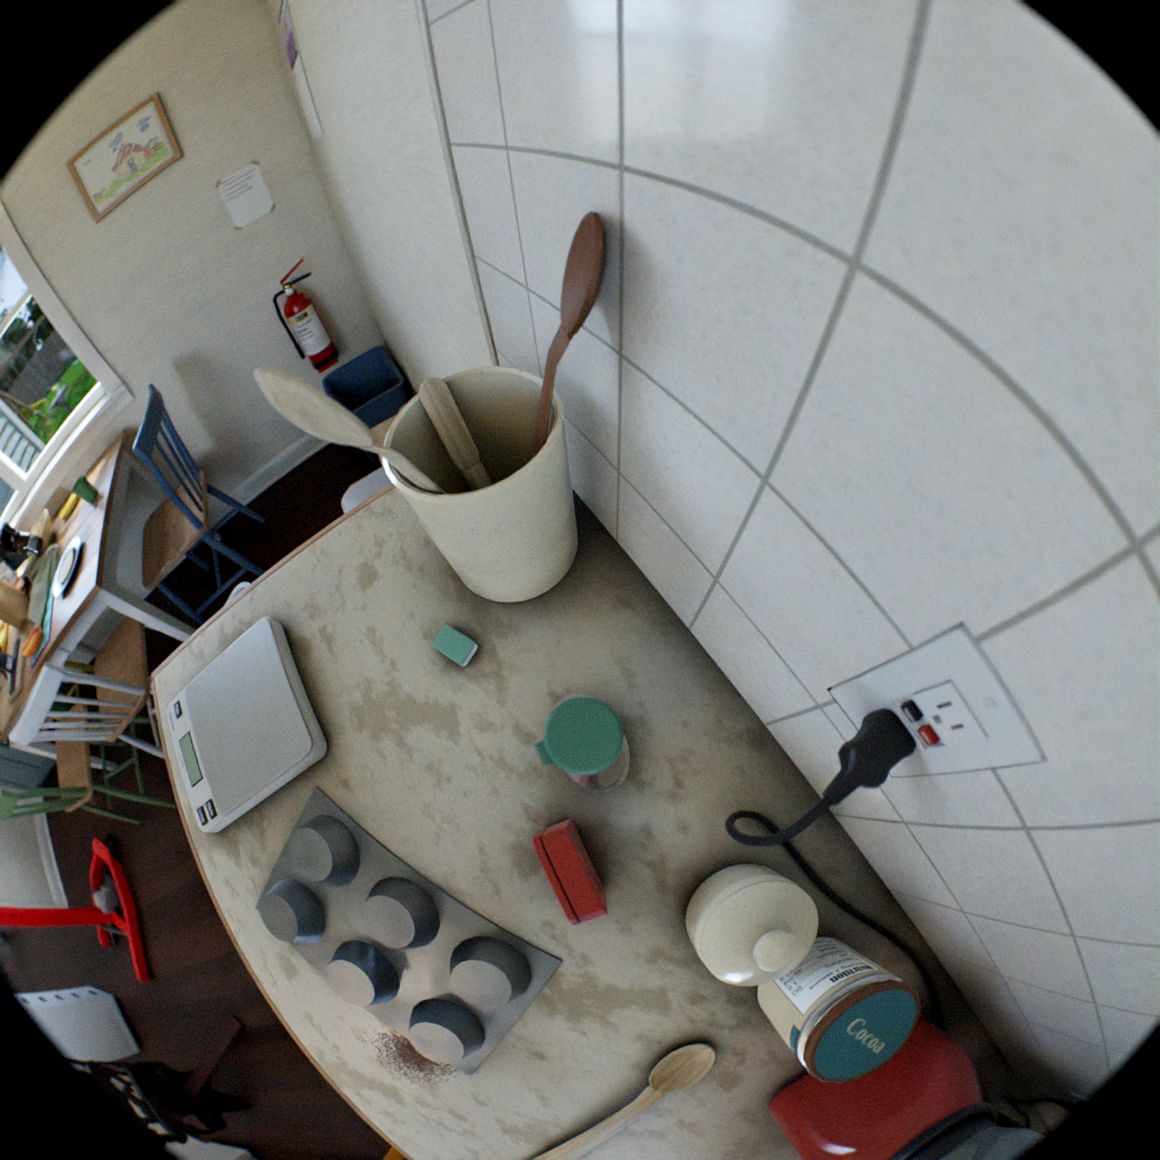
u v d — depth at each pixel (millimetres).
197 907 848
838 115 53
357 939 259
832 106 51
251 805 300
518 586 364
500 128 150
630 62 75
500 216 219
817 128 60
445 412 302
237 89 334
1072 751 80
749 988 241
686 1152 143
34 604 555
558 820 316
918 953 229
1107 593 60
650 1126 167
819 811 166
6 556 359
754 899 223
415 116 201
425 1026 204
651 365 204
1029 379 60
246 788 294
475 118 155
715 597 297
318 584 408
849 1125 92
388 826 310
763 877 243
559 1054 216
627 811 318
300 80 337
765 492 188
